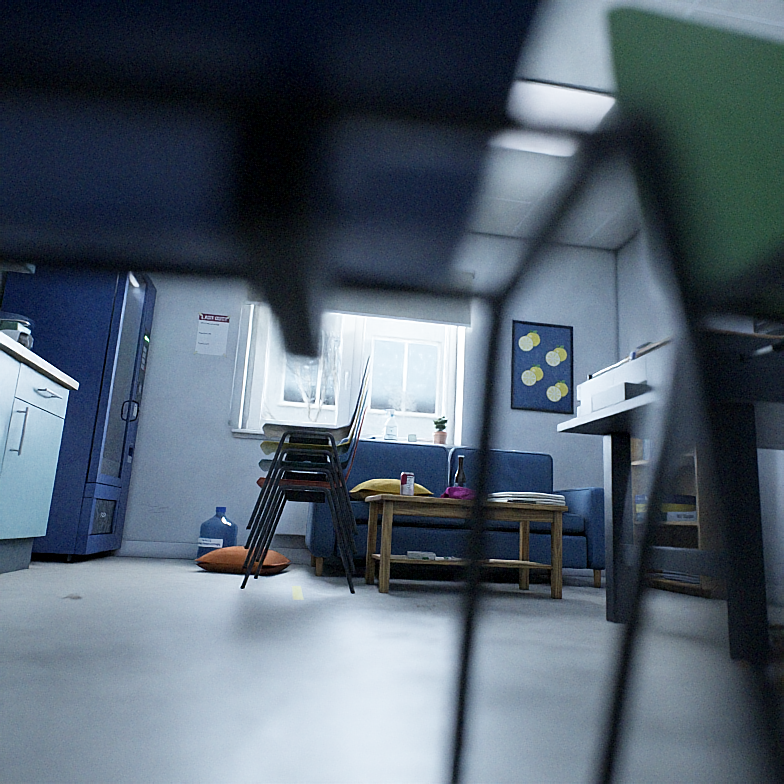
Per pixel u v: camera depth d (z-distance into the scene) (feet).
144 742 2.682
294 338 0.996
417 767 2.570
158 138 0.859
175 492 13.876
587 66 10.379
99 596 7.072
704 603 0.416
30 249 1.165
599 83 10.754
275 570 11.142
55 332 11.658
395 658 4.644
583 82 10.751
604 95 10.983
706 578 0.420
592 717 3.411
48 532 10.983
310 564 14.031
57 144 0.881
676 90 1.959
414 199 1.030
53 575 8.961
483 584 1.337
